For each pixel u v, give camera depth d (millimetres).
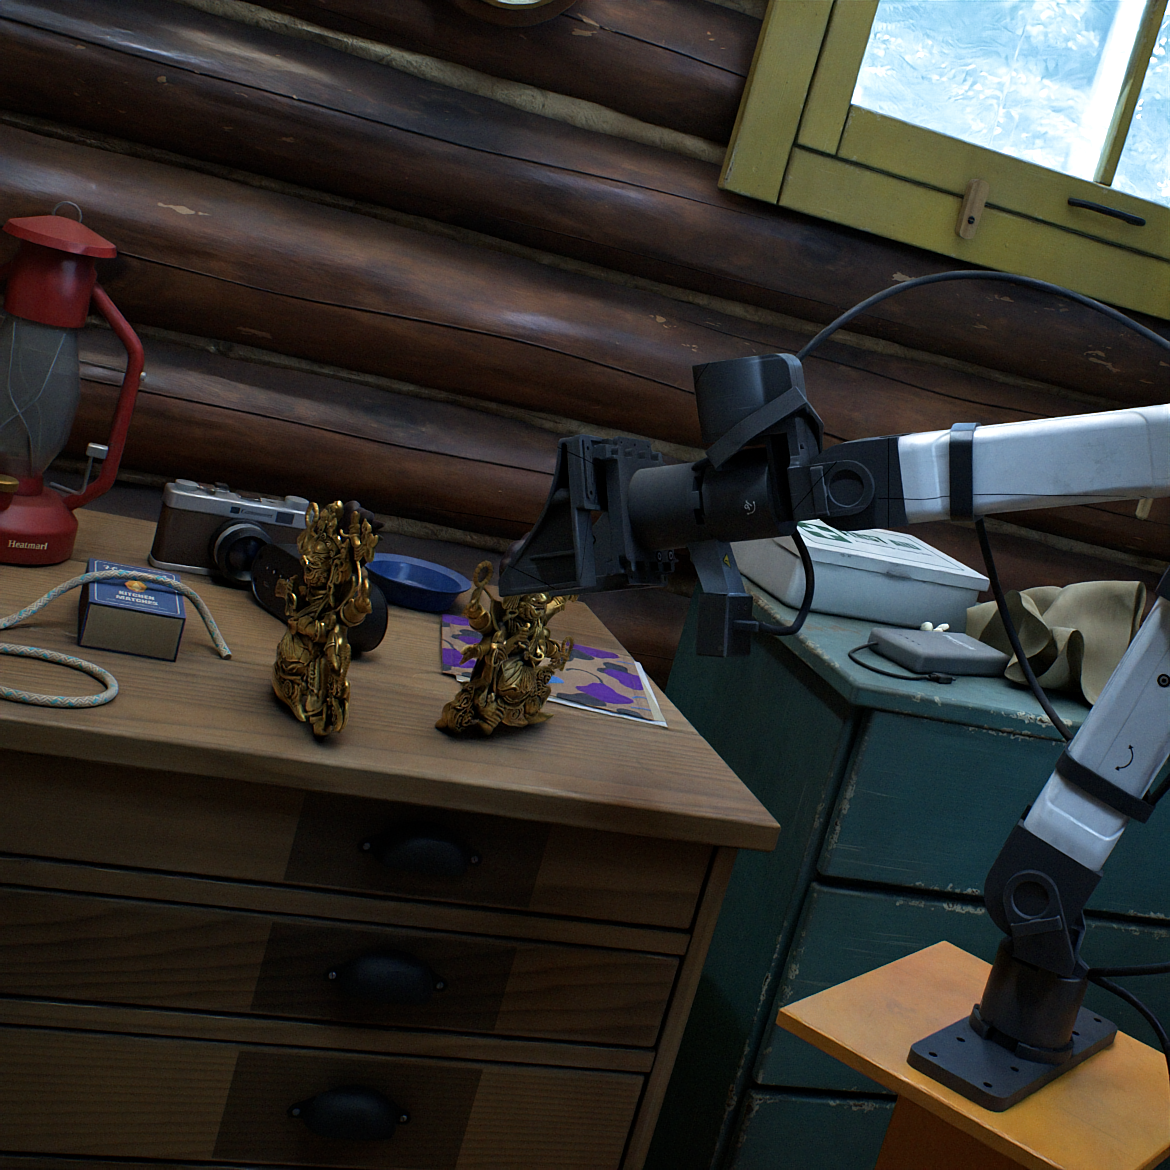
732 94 1937
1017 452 1179
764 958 1694
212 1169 1401
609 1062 1502
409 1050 1434
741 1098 1706
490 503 1961
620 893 1466
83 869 1306
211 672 1434
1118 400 2254
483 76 1878
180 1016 1360
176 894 1335
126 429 1600
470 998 1442
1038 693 1325
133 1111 1366
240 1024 1379
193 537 1669
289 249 1818
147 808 1312
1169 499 2265
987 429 1195
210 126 1767
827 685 1687
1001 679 1789
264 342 1863
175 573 1663
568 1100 1497
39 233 1510
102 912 1319
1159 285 2146
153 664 1414
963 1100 1141
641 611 2068
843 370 2079
